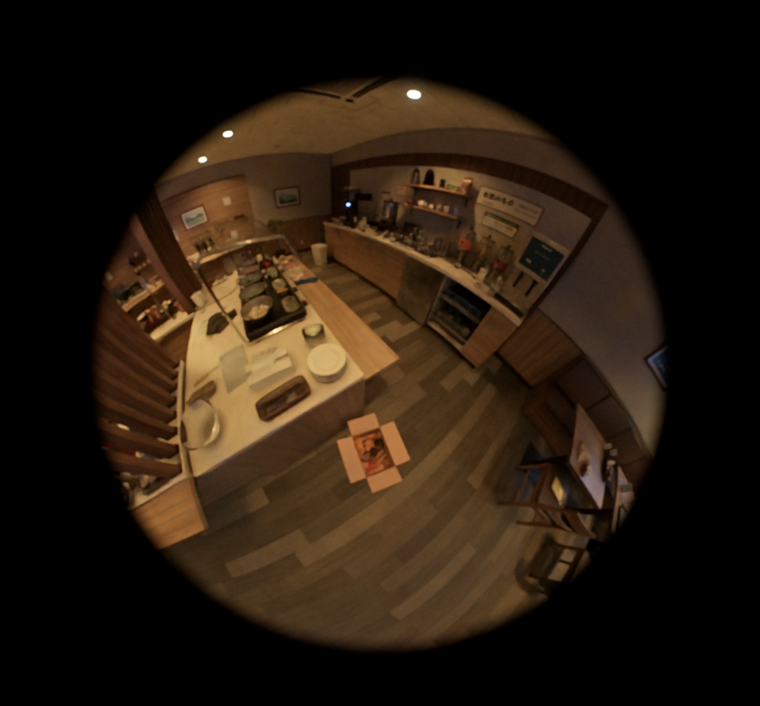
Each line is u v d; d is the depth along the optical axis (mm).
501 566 632
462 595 512
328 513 940
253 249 2461
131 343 271
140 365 307
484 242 1430
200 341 774
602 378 854
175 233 1278
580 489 942
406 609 468
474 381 1794
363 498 1044
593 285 713
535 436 1416
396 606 489
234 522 714
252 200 1955
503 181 827
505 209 1013
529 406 1495
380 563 734
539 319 1361
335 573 648
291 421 631
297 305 949
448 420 1492
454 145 837
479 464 1247
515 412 1593
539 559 574
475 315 1544
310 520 884
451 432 1423
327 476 1111
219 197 1456
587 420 804
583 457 587
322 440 1180
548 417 1291
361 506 1005
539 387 1579
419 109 482
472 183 1062
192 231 1531
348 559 735
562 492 643
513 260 1287
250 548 624
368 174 1874
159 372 419
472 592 516
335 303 1157
